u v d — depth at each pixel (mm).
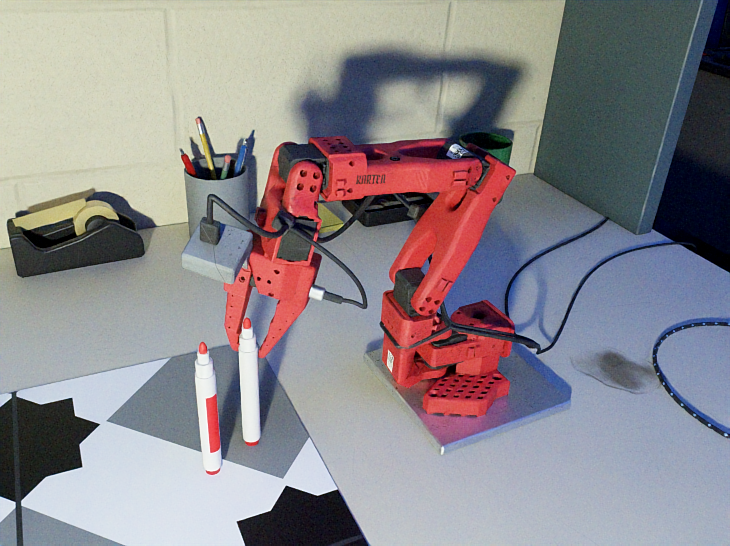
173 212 966
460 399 628
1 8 765
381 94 1016
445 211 574
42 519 525
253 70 918
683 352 759
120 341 727
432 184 518
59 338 726
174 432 612
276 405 650
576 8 1039
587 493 575
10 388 654
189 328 753
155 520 529
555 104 1118
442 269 561
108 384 664
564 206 1090
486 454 609
